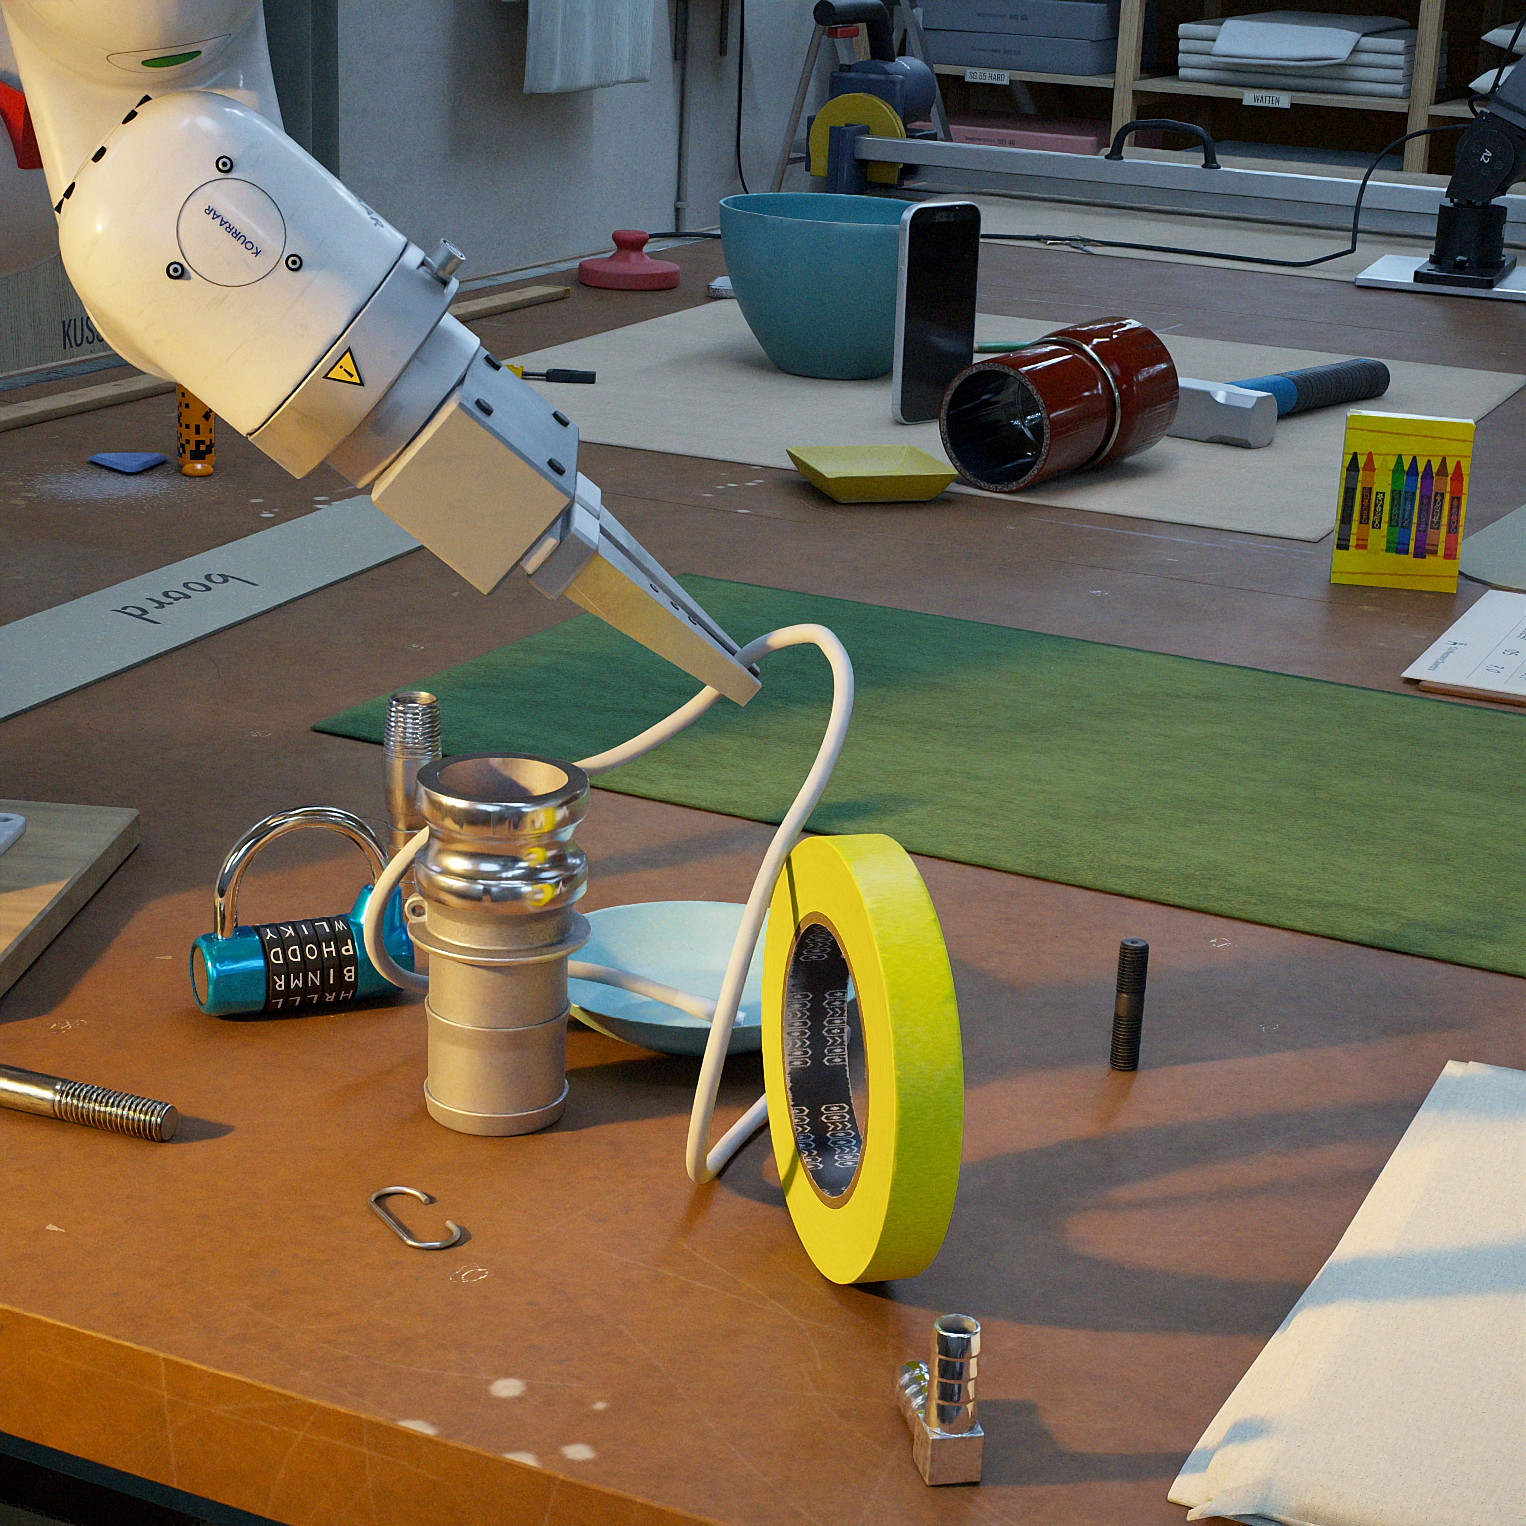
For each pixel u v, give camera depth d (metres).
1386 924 1.137
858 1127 0.943
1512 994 1.081
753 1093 0.964
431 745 1.086
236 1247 0.845
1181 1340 0.818
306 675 1.404
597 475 1.864
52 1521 1.484
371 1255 0.844
